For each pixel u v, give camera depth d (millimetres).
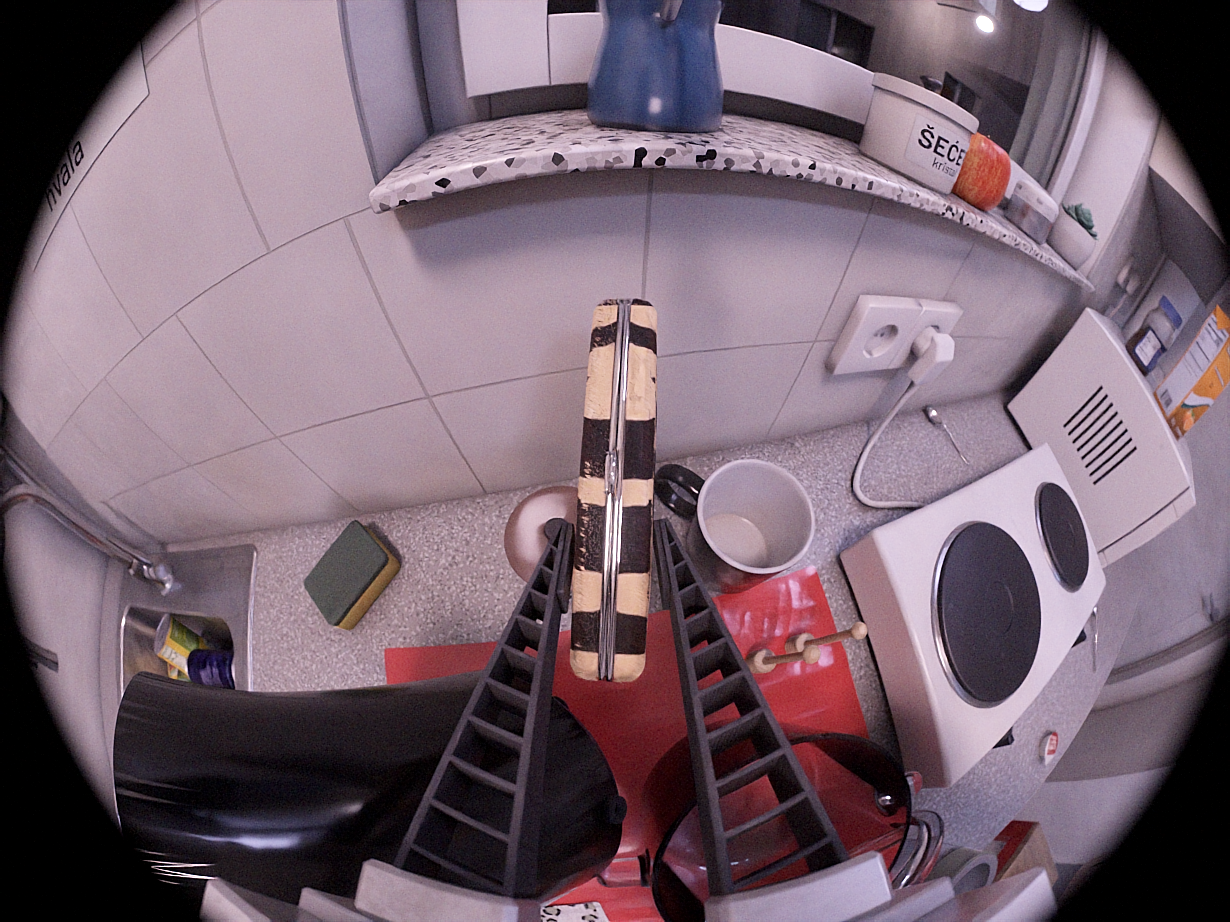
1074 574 214
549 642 80
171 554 271
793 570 330
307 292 147
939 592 233
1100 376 239
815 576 325
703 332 253
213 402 168
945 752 161
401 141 137
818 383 335
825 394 355
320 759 62
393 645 278
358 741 80
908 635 227
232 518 286
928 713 189
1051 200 155
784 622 303
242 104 51
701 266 206
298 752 59
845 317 264
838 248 205
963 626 210
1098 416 254
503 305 199
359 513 343
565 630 300
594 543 107
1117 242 160
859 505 367
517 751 57
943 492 375
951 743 163
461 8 100
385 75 98
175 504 228
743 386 315
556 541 116
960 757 153
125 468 151
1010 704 166
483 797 89
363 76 79
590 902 152
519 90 181
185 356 129
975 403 466
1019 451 415
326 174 103
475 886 58
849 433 420
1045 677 168
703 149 126
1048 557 238
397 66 107
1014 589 220
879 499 371
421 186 112
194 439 182
